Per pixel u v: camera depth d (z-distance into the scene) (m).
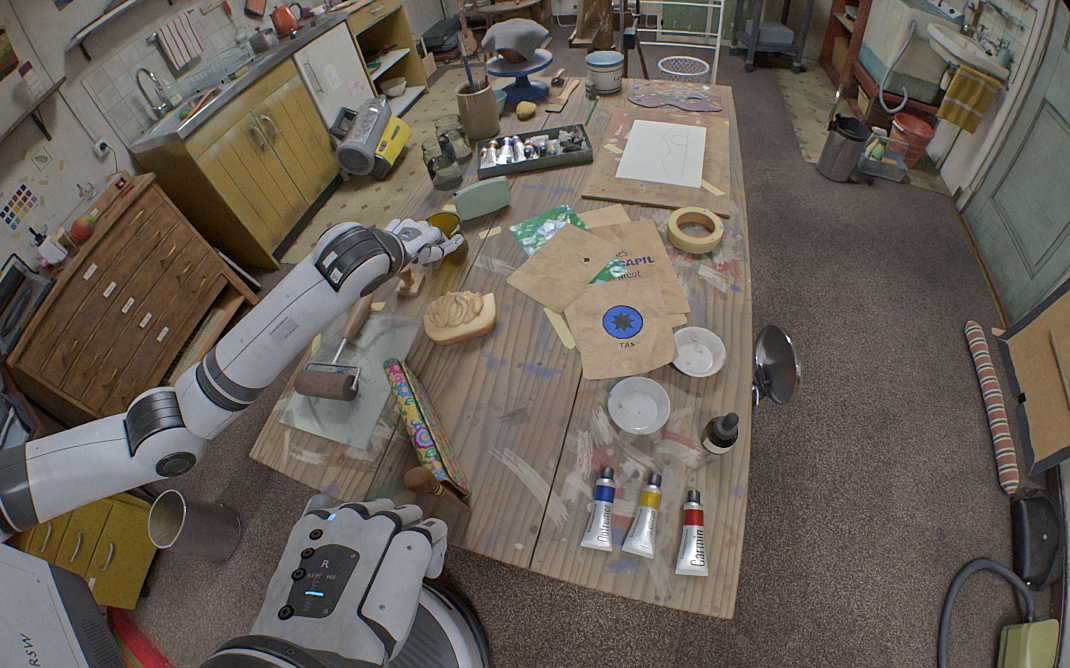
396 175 2.347
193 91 1.612
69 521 0.830
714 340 0.563
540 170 0.882
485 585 1.092
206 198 1.644
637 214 0.757
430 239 0.544
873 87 1.835
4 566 0.174
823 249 1.576
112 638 0.247
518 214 0.806
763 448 1.182
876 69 1.808
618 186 0.798
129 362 1.297
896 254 1.503
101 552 0.933
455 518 0.499
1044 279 0.978
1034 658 0.450
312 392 0.594
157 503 1.064
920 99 1.696
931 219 1.587
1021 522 0.770
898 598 0.846
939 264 1.436
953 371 1.169
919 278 1.416
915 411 1.131
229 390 0.378
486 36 0.983
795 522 1.043
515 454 0.536
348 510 0.195
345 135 2.114
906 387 1.184
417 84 2.945
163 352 1.449
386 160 2.200
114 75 1.239
